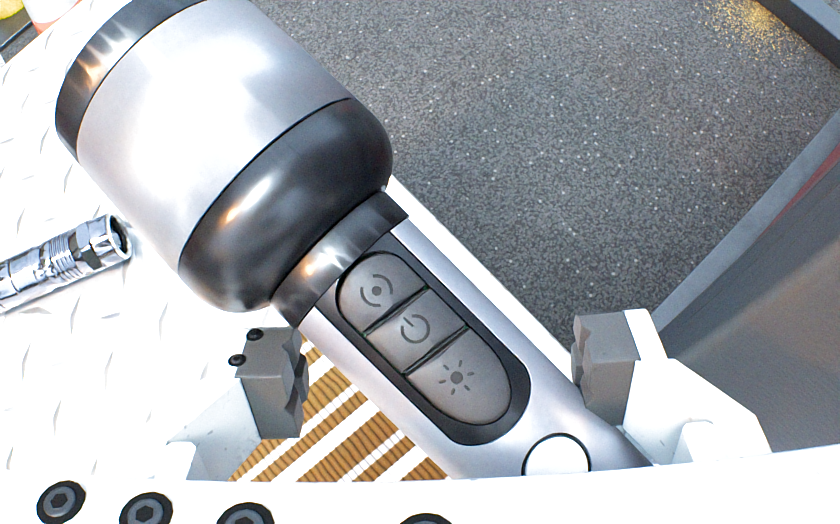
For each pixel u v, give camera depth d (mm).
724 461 85
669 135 1242
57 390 301
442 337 114
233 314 305
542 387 119
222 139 104
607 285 1158
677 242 1171
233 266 109
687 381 108
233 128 105
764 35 1304
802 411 152
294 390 129
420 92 1317
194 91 105
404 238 120
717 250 1154
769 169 1202
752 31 1310
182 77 105
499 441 115
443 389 113
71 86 107
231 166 104
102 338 307
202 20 109
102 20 377
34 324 313
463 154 1263
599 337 121
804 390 145
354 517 82
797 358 139
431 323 114
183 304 309
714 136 1234
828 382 133
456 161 1260
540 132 1265
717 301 256
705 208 1187
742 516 76
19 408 300
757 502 77
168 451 102
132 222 118
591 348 119
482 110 1292
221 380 118
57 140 349
